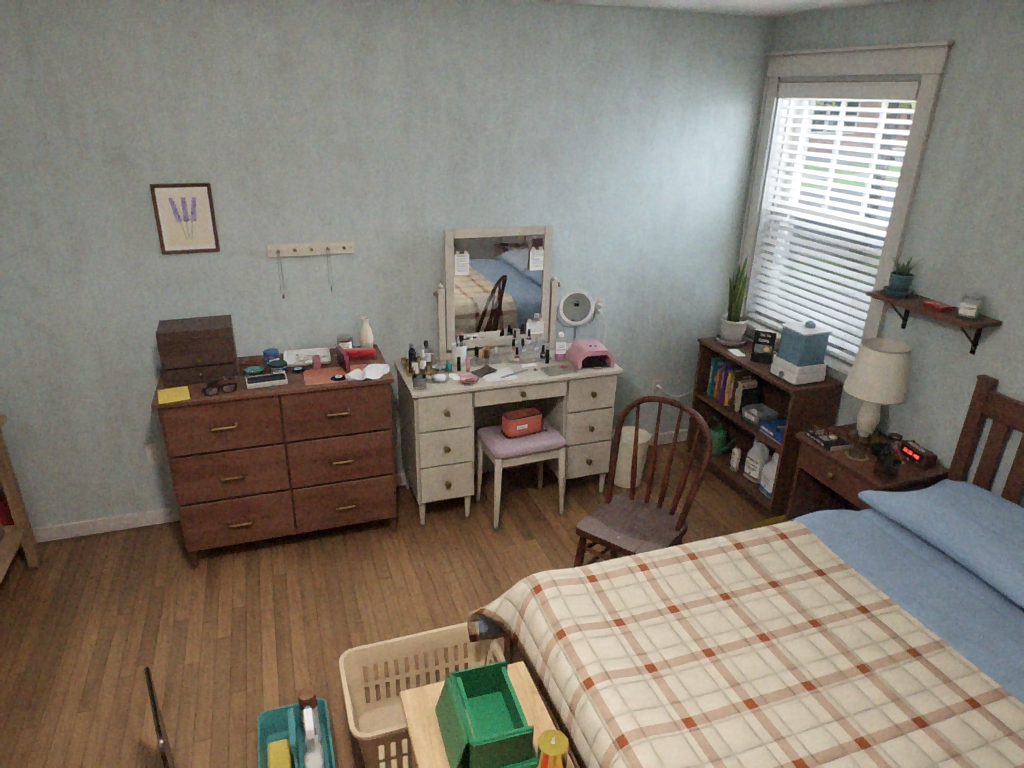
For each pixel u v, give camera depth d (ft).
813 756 5.401
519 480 12.936
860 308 10.697
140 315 10.119
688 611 6.922
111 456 10.768
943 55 8.809
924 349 9.671
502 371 11.288
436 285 11.450
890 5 9.521
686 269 12.948
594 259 12.230
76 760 7.352
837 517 8.406
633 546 8.735
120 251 9.707
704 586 7.275
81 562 10.454
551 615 6.773
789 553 7.806
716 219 12.742
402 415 11.755
